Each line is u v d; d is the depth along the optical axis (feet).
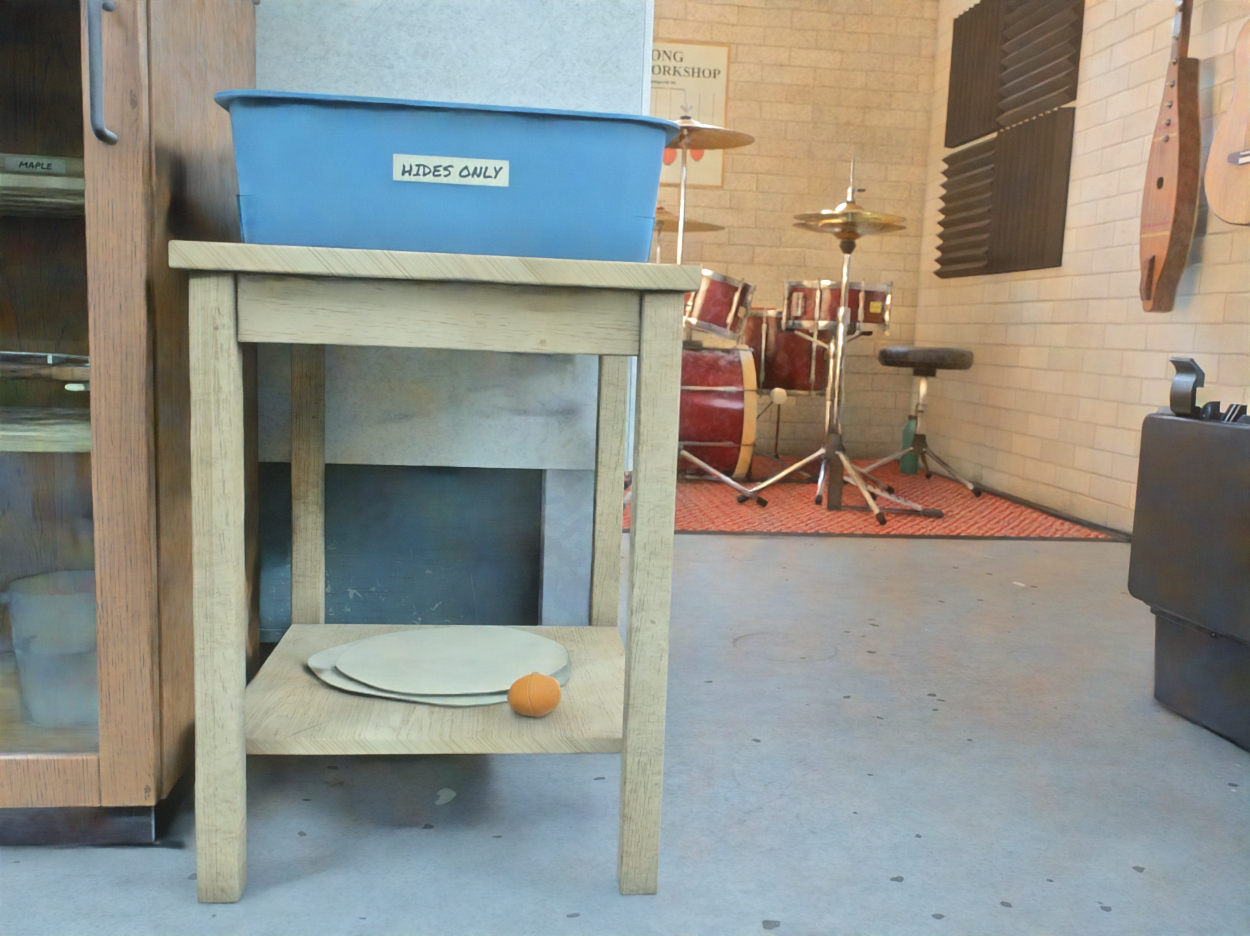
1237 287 9.031
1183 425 5.040
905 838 3.910
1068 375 11.723
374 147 3.189
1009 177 12.943
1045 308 12.263
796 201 15.724
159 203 3.328
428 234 3.263
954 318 14.767
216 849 3.268
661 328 3.204
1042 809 4.202
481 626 4.641
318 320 3.126
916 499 12.149
